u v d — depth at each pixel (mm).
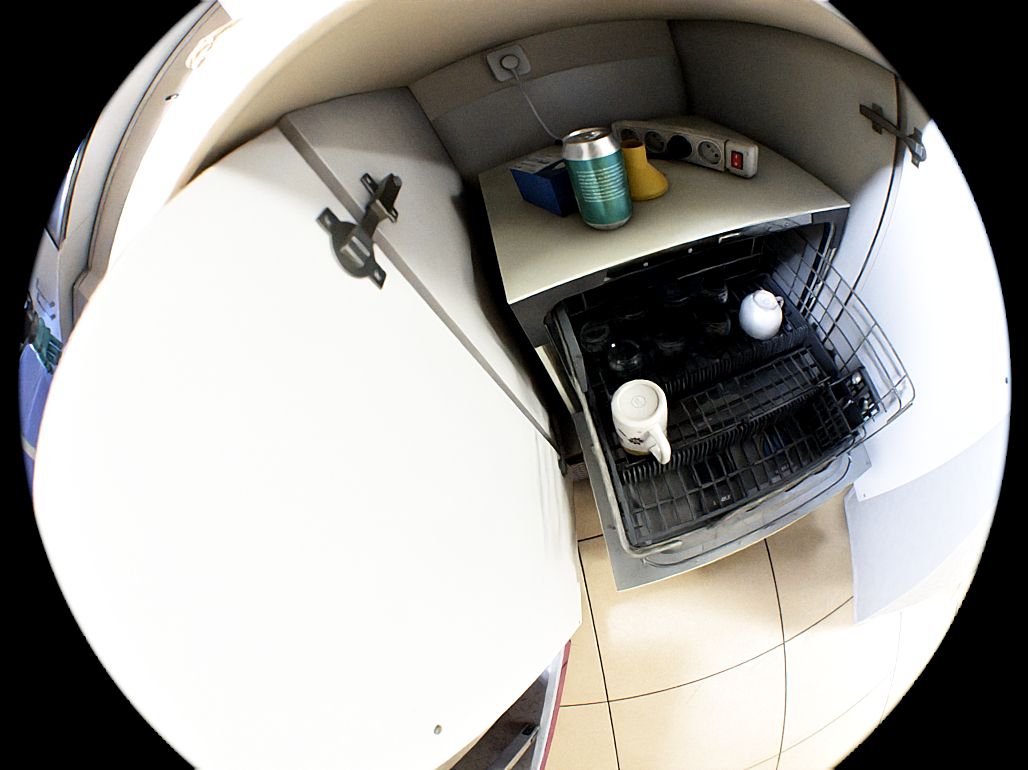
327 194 133
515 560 276
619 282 723
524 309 338
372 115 218
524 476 355
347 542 113
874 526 269
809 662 262
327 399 124
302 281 117
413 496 166
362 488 132
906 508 179
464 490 222
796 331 392
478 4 75
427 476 184
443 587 165
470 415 259
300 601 79
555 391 734
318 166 135
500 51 367
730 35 177
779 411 361
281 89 60
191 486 55
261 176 87
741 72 243
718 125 390
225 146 65
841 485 305
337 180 148
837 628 267
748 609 440
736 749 198
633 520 450
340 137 154
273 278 100
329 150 140
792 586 410
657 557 408
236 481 73
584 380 377
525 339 652
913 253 115
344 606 97
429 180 350
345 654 84
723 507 371
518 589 264
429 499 180
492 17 117
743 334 454
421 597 144
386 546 134
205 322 69
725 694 337
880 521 253
